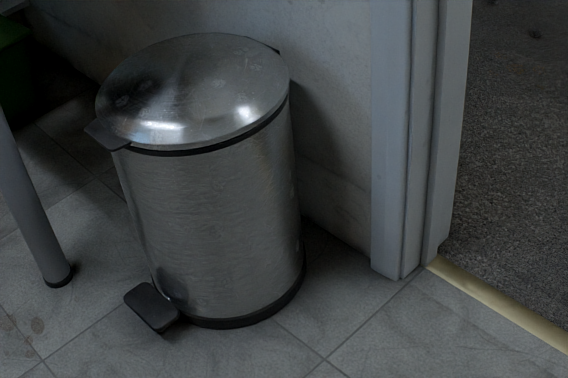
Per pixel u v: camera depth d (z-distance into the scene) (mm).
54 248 1015
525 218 1088
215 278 896
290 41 905
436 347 916
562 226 1066
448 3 723
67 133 1388
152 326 933
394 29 729
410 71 764
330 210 1067
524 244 1045
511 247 1043
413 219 941
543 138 1244
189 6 1047
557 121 1281
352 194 996
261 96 768
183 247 858
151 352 951
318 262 1059
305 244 1091
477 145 1243
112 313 1011
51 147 1356
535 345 897
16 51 1328
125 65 838
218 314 952
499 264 1019
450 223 1069
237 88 768
